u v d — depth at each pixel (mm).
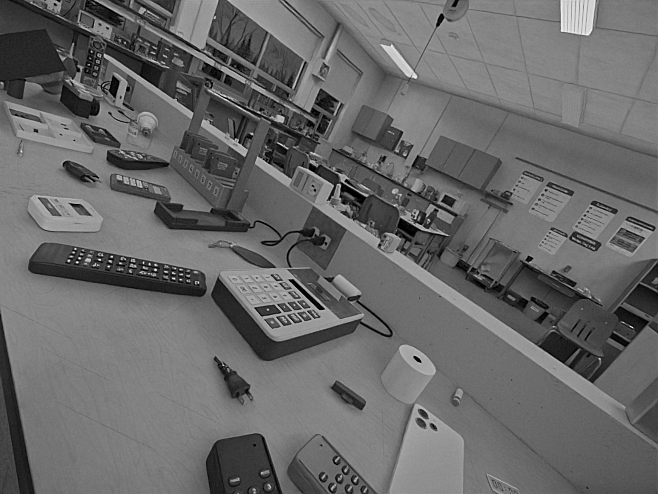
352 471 294
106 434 249
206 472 258
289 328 414
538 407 495
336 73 6545
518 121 5764
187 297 442
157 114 1316
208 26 4463
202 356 362
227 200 812
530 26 3256
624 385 940
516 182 5745
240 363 379
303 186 833
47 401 251
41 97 959
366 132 7331
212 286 493
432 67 5638
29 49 790
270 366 397
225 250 621
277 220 862
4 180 490
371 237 762
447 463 377
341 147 7733
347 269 719
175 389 310
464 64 4875
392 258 673
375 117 7203
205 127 1118
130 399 282
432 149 6701
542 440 490
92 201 555
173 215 590
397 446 376
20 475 219
